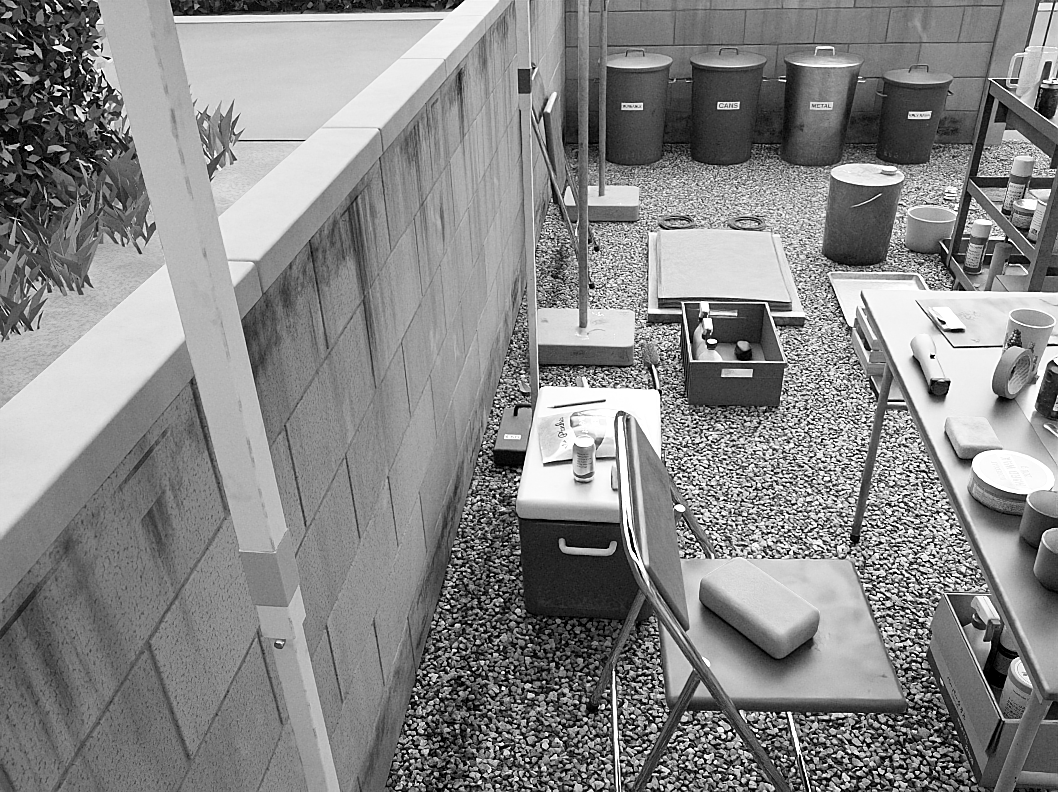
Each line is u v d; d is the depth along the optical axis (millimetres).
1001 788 1348
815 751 1888
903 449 2793
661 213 4599
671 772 1857
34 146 4513
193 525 989
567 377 3222
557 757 1892
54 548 750
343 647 1531
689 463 2761
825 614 1591
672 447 2843
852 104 5072
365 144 1539
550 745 1921
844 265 3980
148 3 515
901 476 2677
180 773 978
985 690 1757
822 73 4874
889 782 1822
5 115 4328
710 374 2971
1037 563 1280
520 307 3717
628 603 2176
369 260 1605
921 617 2199
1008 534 1388
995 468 1457
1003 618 1302
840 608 1602
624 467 1414
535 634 2188
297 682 814
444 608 2269
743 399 3011
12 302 3622
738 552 2408
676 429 2921
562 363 3293
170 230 587
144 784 905
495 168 2965
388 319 1741
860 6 5112
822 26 5188
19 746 715
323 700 1438
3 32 4258
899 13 5108
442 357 2244
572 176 4032
